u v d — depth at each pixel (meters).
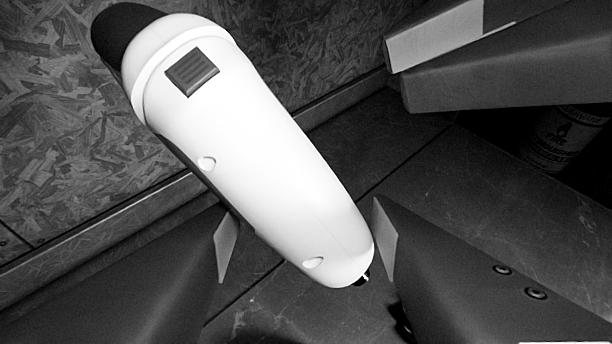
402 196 0.568
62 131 0.352
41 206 0.385
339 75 0.664
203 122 0.098
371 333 0.415
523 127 0.998
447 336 0.074
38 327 0.069
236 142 0.104
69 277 0.446
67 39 0.307
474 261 0.093
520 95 0.103
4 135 0.317
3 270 0.387
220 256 0.118
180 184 0.503
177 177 0.497
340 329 0.416
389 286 0.458
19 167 0.344
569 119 0.775
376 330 0.418
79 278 0.446
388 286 0.458
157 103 0.096
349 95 0.706
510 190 0.591
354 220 0.133
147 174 0.468
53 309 0.075
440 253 0.098
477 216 0.548
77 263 0.453
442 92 0.111
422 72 0.107
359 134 0.678
